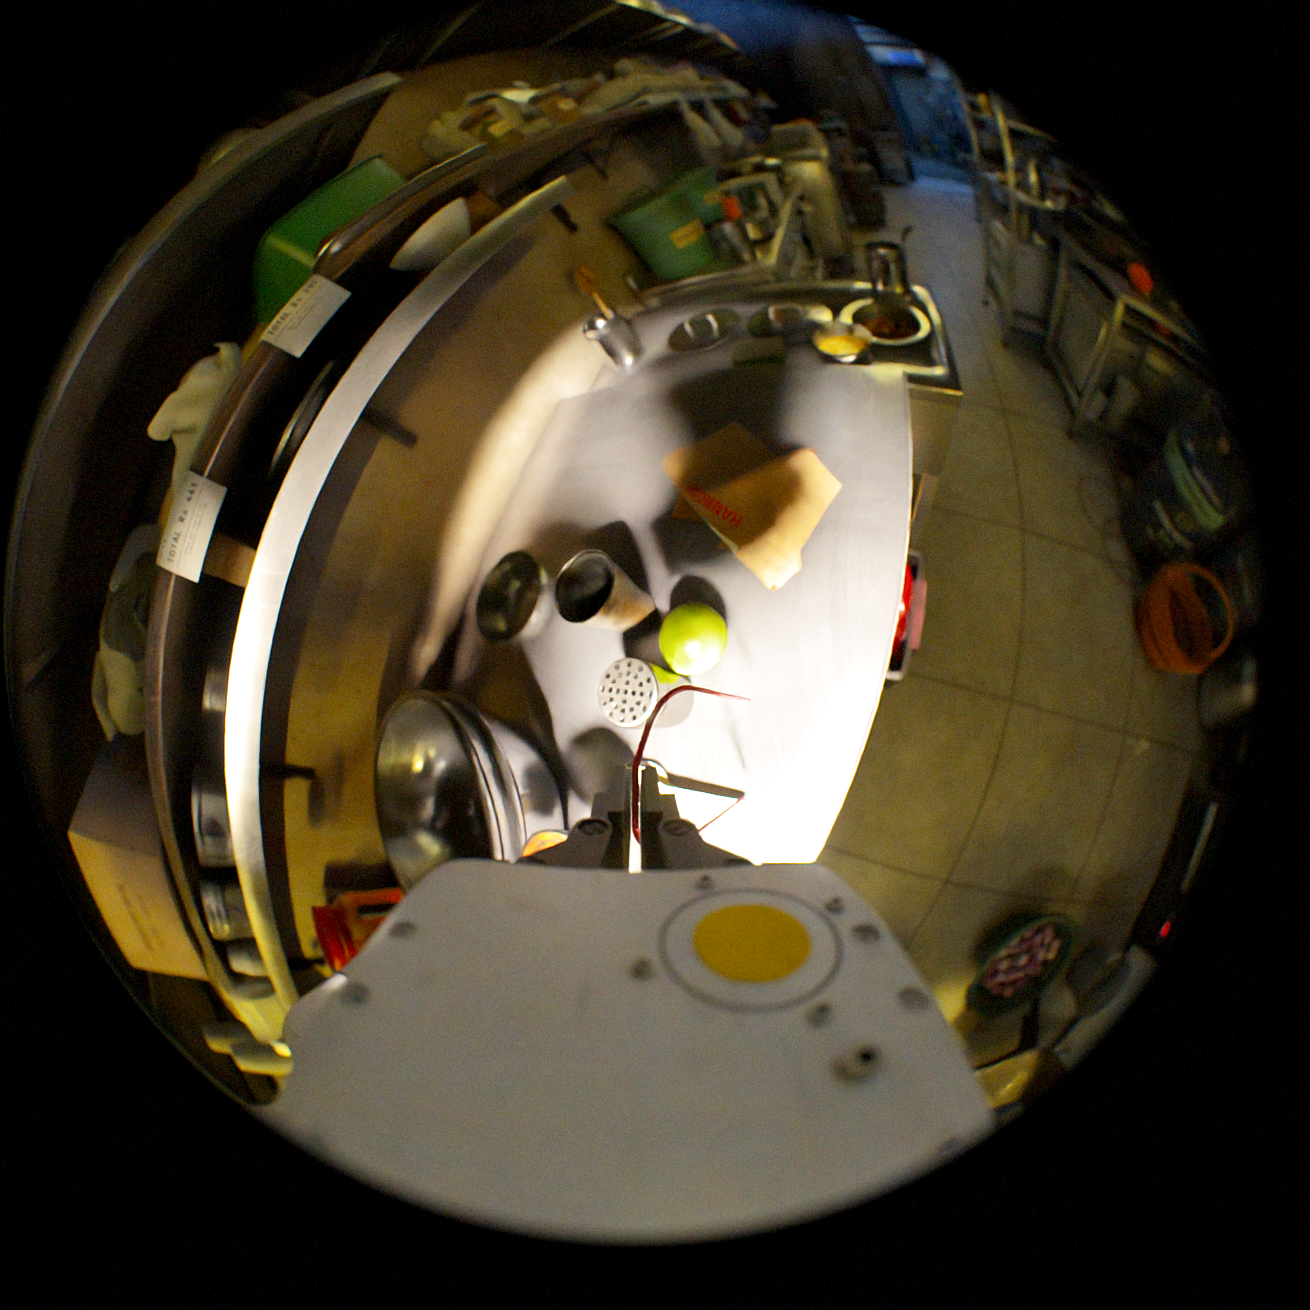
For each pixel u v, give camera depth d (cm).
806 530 35.9
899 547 30.9
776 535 36.5
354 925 38.7
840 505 35.5
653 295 80.1
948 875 62.5
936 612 89.6
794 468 35.1
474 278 46.8
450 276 19.3
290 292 16.8
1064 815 43.5
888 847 77.4
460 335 50.5
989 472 84.3
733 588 39.9
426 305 19.1
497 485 68.2
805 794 29.8
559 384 72.7
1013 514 77.3
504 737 38.8
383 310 37.0
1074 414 57.2
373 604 52.7
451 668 65.1
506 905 5.1
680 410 52.1
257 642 16.0
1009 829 55.6
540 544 60.0
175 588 10.9
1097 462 51.2
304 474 16.8
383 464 48.2
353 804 51.8
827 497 35.8
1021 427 75.7
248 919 11.8
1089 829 33.9
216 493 12.0
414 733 47.7
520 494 68.4
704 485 42.9
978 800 65.9
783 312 53.1
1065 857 36.8
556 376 71.3
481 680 58.9
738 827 32.1
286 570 17.3
